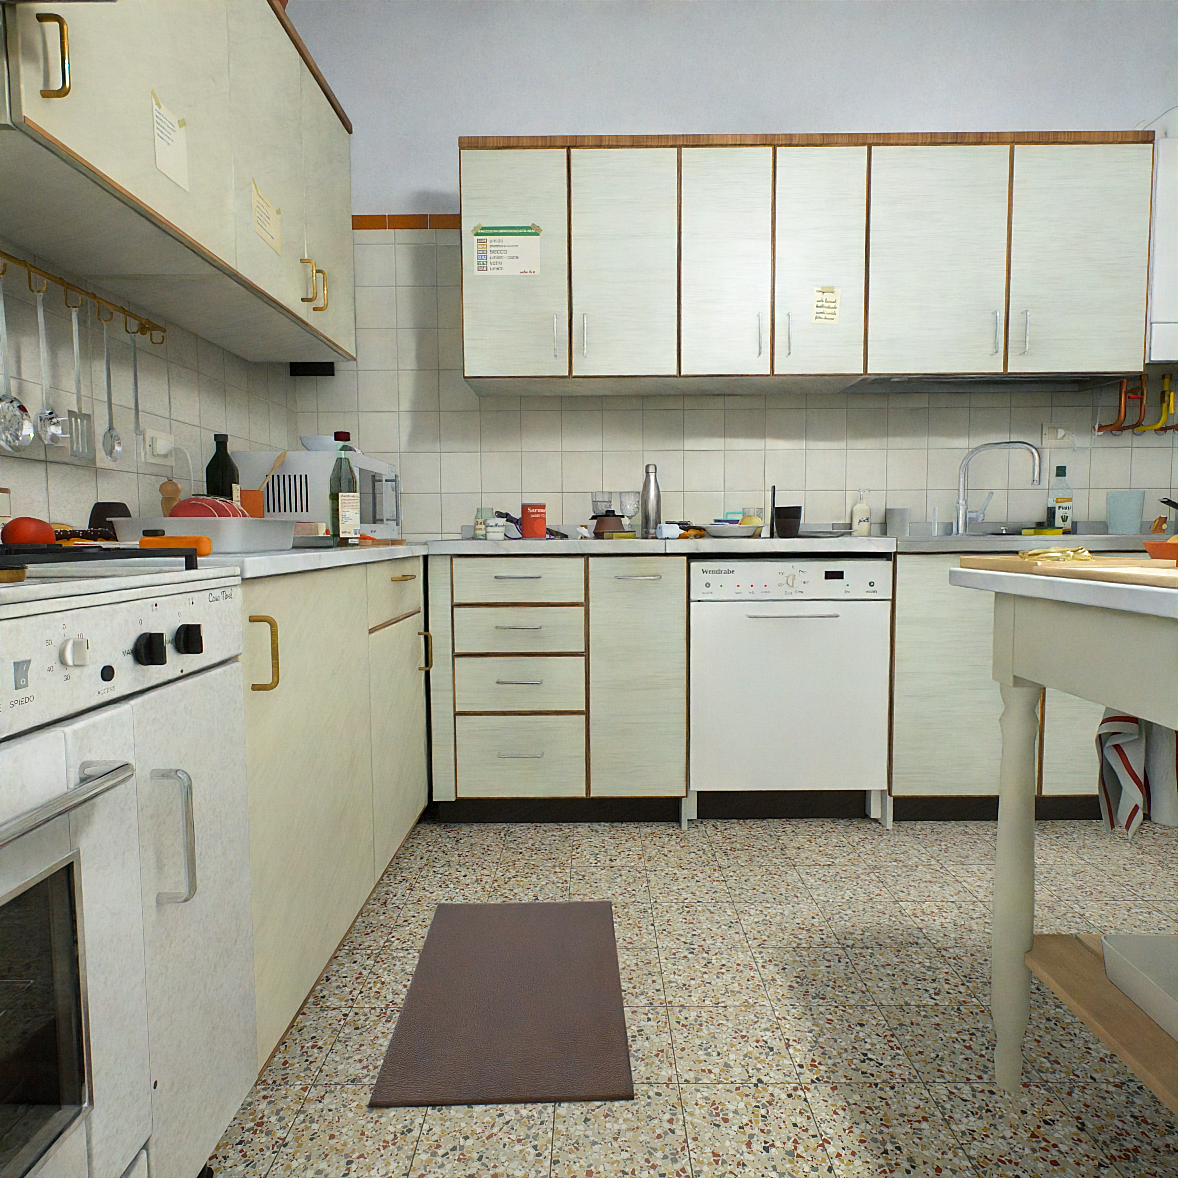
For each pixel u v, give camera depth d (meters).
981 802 2.321
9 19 0.991
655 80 2.678
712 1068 1.260
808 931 1.689
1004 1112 1.161
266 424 2.503
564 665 2.218
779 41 2.668
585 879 1.949
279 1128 1.139
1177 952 1.108
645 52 2.672
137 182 1.248
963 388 2.714
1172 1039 0.972
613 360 2.413
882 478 2.770
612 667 2.218
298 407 2.760
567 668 2.218
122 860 0.755
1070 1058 1.279
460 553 2.175
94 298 1.568
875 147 2.365
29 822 0.565
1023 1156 1.079
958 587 2.198
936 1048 1.305
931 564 2.194
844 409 2.754
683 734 2.230
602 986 1.480
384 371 2.751
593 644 2.213
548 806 2.327
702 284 2.396
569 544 2.172
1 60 0.992
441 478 2.776
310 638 1.311
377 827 1.706
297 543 1.644
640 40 2.669
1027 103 2.679
